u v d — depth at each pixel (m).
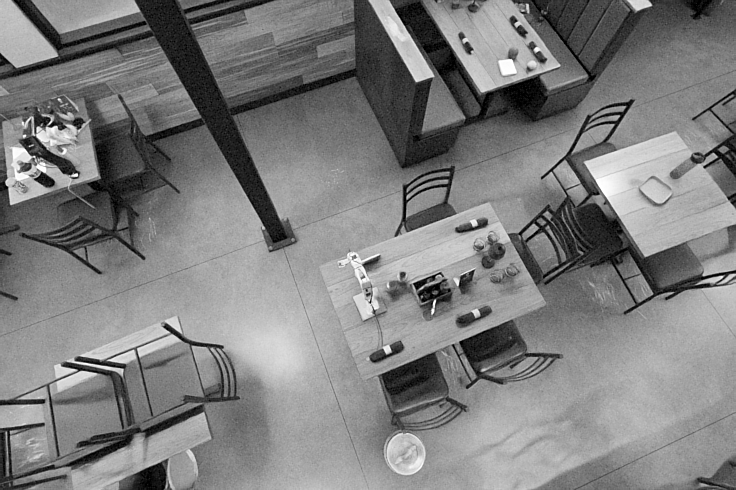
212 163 3.718
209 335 3.164
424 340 2.383
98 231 2.990
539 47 3.164
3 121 3.081
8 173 2.837
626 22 2.941
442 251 2.577
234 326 3.186
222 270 3.351
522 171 3.634
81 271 3.369
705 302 3.188
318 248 3.405
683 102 3.874
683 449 2.826
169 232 3.481
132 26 2.858
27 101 2.807
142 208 3.567
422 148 3.444
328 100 3.948
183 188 3.631
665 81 3.966
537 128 3.795
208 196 3.598
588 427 2.886
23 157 2.846
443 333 2.395
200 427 2.236
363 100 3.941
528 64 3.055
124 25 2.840
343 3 3.273
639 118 3.817
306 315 3.208
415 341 2.382
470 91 3.960
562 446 2.846
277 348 3.121
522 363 3.050
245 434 2.910
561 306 3.197
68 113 2.882
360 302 2.458
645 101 3.885
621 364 3.034
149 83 3.259
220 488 2.791
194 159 3.737
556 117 3.836
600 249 2.873
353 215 3.507
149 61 3.091
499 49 3.163
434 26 3.850
